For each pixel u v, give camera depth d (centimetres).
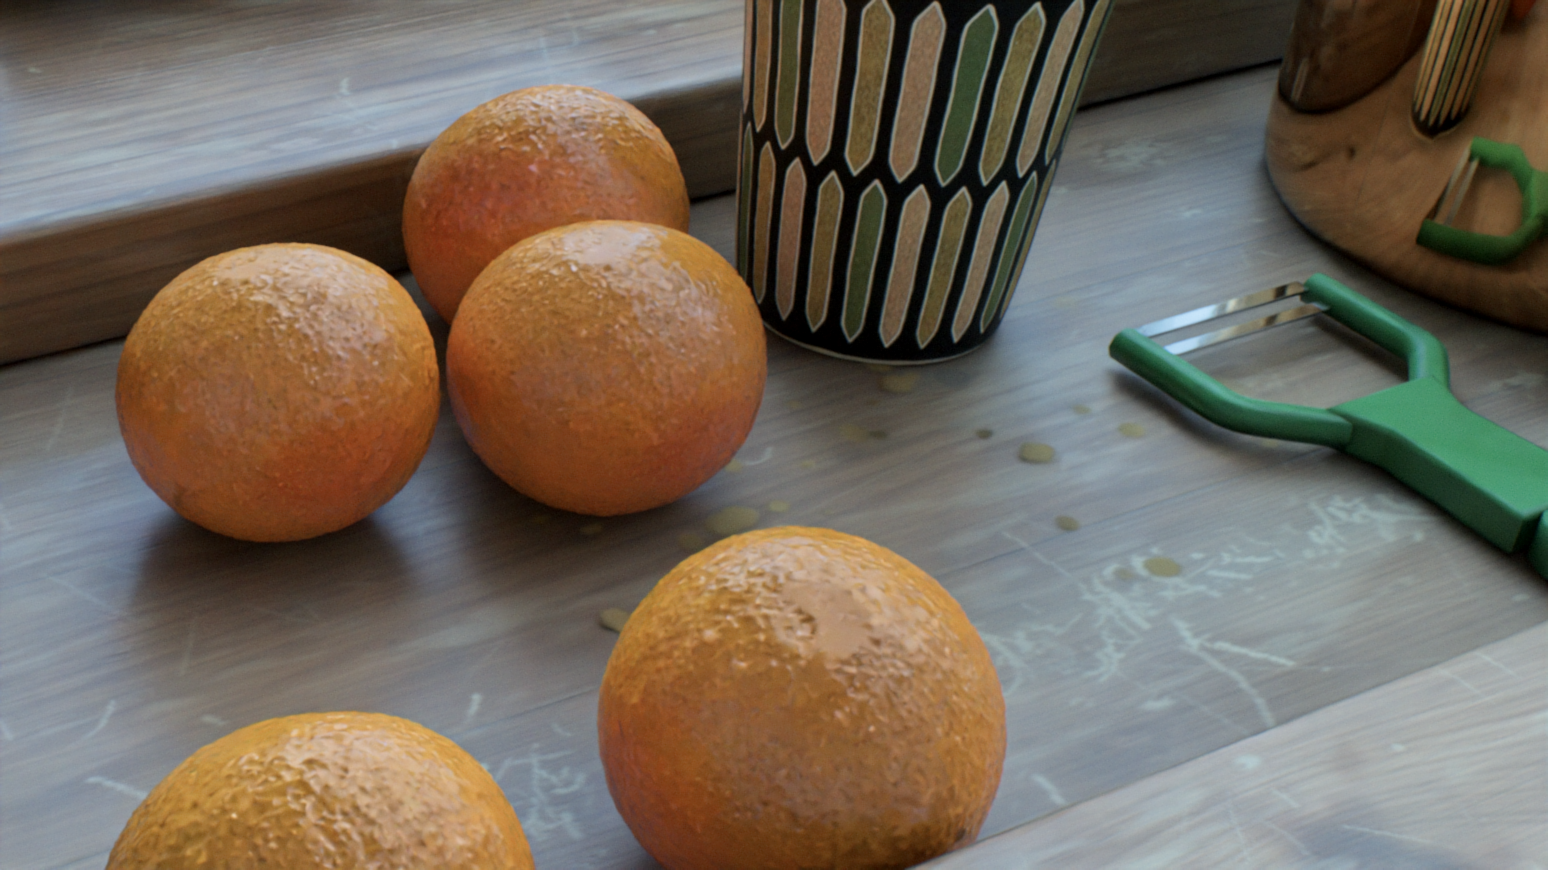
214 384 39.3
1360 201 50.9
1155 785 32.0
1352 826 31.3
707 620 32.6
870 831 31.3
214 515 40.5
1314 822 31.4
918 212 45.6
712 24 55.4
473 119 46.3
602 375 40.0
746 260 49.3
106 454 45.3
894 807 31.2
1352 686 39.2
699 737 31.9
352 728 29.8
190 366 39.6
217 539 42.8
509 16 55.8
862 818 31.2
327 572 42.0
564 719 38.4
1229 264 52.0
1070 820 31.4
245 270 40.8
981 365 48.2
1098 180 55.7
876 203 45.7
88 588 41.5
